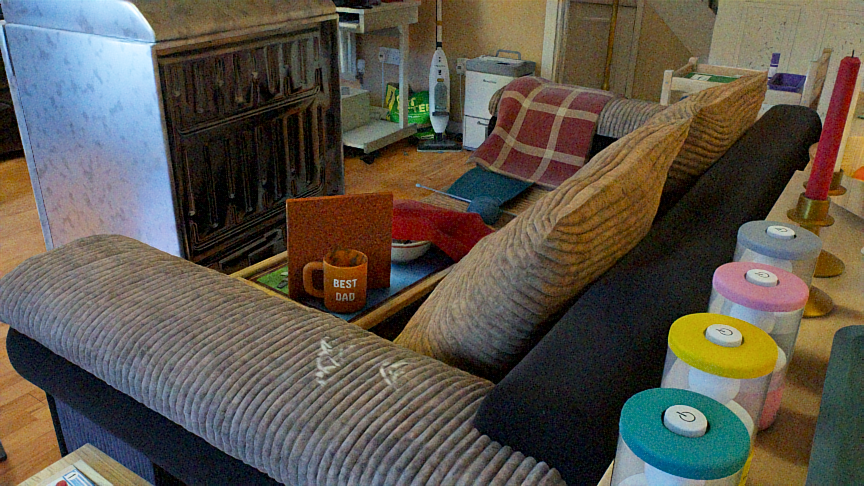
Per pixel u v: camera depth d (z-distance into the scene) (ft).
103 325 3.180
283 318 3.158
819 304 2.551
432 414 2.573
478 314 3.147
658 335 2.773
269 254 7.243
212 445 2.834
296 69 7.044
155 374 2.927
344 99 12.288
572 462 2.294
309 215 4.236
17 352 3.539
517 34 12.378
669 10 14.742
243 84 6.447
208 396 2.793
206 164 6.299
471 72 12.102
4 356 6.637
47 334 3.285
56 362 3.375
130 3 5.470
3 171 11.264
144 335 3.077
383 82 14.175
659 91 15.423
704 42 14.574
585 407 2.311
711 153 4.731
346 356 2.923
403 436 2.486
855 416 1.992
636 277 3.125
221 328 3.098
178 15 5.729
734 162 4.667
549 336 2.733
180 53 5.794
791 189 3.740
